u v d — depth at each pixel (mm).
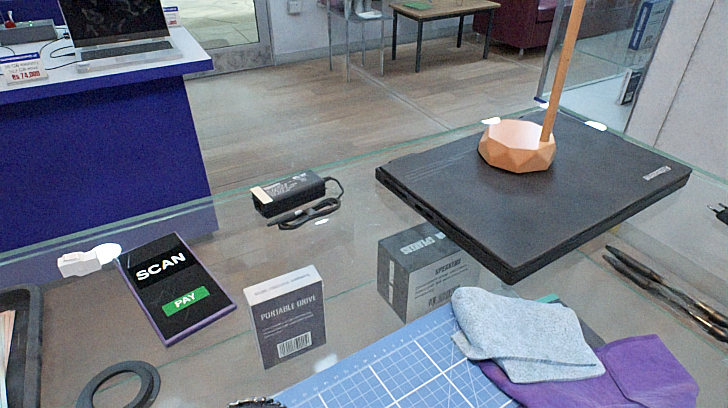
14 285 452
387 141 2697
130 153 1575
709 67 1488
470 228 513
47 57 1468
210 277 478
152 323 429
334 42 3945
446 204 551
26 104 1352
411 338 421
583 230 511
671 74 1594
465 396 374
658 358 398
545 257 488
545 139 606
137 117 1526
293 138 2726
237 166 2459
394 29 3762
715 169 1559
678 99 1600
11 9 2474
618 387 381
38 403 355
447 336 423
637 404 355
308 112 3031
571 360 393
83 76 1327
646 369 392
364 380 386
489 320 404
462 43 4318
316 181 596
